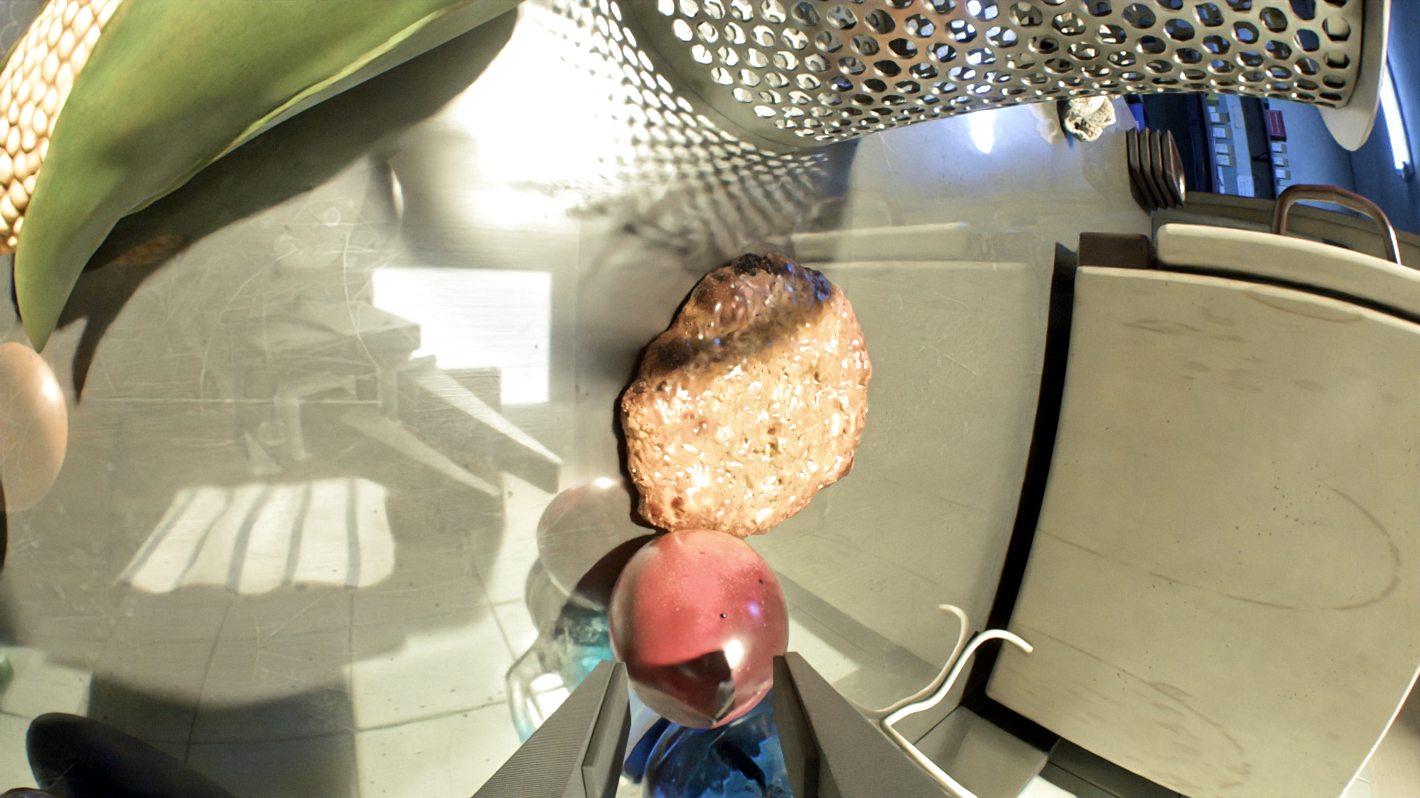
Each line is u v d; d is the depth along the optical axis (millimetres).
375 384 100
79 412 59
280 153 78
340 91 67
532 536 127
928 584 253
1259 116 1867
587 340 125
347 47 55
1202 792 155
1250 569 169
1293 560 143
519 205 109
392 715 112
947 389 223
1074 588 273
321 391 93
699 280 139
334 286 91
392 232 96
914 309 197
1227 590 181
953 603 280
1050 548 290
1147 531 232
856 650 225
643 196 126
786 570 183
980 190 215
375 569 105
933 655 283
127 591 69
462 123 98
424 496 110
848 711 64
